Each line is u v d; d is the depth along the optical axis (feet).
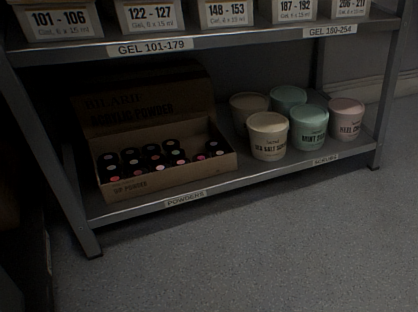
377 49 5.110
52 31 2.060
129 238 3.158
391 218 3.661
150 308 2.684
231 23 2.543
